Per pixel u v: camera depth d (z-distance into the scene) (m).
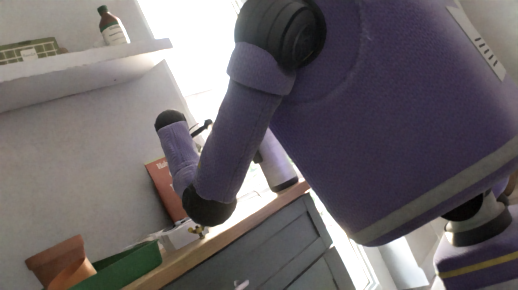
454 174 0.660
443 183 0.669
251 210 1.031
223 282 0.886
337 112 0.731
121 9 1.480
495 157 0.627
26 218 1.044
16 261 0.992
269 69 0.672
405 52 0.656
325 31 0.722
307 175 0.794
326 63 0.735
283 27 0.646
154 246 0.845
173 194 1.277
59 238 1.083
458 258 0.799
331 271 1.104
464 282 0.800
